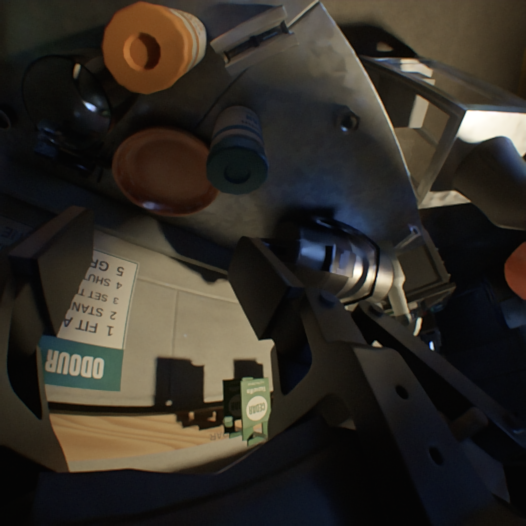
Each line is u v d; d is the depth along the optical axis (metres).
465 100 0.698
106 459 0.162
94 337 0.230
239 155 0.152
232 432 0.240
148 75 0.089
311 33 0.127
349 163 0.271
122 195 0.302
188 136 0.202
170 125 0.211
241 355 0.411
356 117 0.193
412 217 0.384
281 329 0.054
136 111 0.187
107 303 0.265
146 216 0.350
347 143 0.241
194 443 0.229
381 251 0.401
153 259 0.362
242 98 0.190
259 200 0.341
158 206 0.311
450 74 0.449
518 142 0.294
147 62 0.085
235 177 0.176
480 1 0.298
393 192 0.320
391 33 0.520
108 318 0.257
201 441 0.238
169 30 0.069
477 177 0.362
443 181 0.470
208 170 0.163
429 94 0.367
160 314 0.329
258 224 0.399
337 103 0.192
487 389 4.321
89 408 0.185
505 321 2.949
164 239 0.361
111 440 0.163
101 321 0.247
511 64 0.446
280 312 0.055
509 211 0.297
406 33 0.503
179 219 0.372
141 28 0.065
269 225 0.403
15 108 0.134
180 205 0.321
